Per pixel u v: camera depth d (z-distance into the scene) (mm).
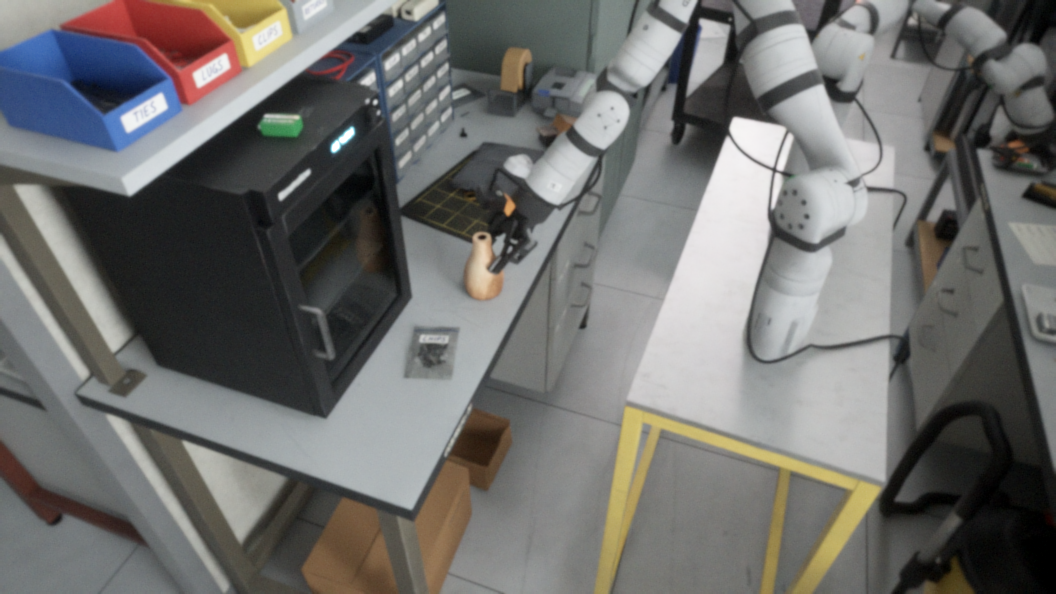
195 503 1321
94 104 787
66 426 1143
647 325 2400
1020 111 1493
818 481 1942
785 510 1876
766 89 970
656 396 1079
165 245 886
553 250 1391
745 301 1241
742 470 1969
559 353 1933
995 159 1610
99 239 932
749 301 1241
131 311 1030
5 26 873
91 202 881
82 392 1093
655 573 1745
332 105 922
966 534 1507
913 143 3315
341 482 974
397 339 1180
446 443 1024
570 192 1509
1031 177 1720
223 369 1047
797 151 1470
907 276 2594
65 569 1750
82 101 705
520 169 1141
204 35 865
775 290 1053
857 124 3452
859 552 1787
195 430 1039
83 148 744
